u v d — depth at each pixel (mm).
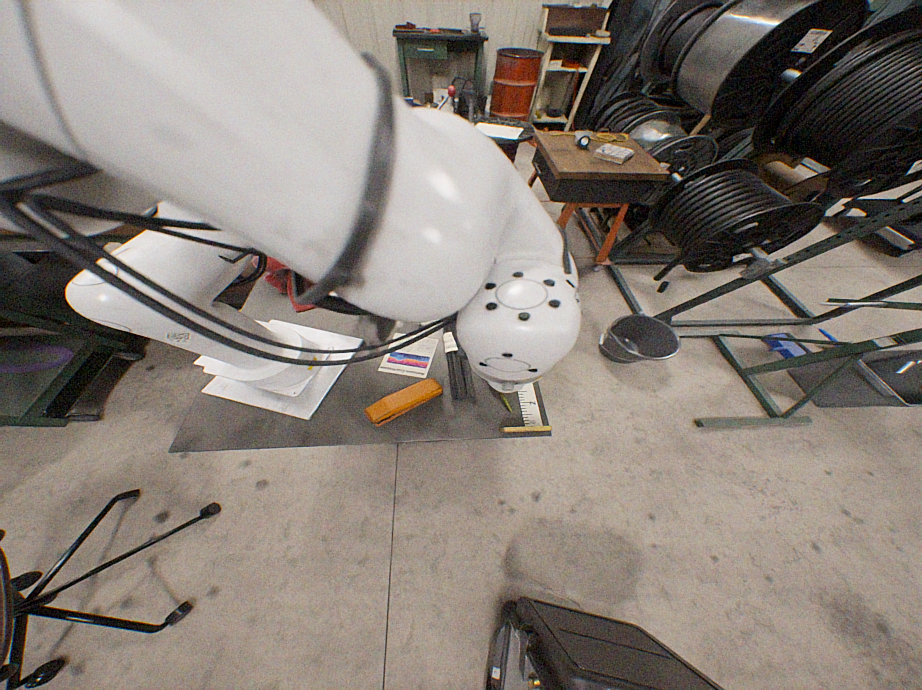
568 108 3371
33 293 1155
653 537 1016
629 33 2761
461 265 90
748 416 1308
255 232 74
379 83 65
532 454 1170
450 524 1016
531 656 585
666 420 1280
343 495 1056
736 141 1881
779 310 1727
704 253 1163
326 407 427
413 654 825
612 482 1119
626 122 1610
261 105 53
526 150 3004
